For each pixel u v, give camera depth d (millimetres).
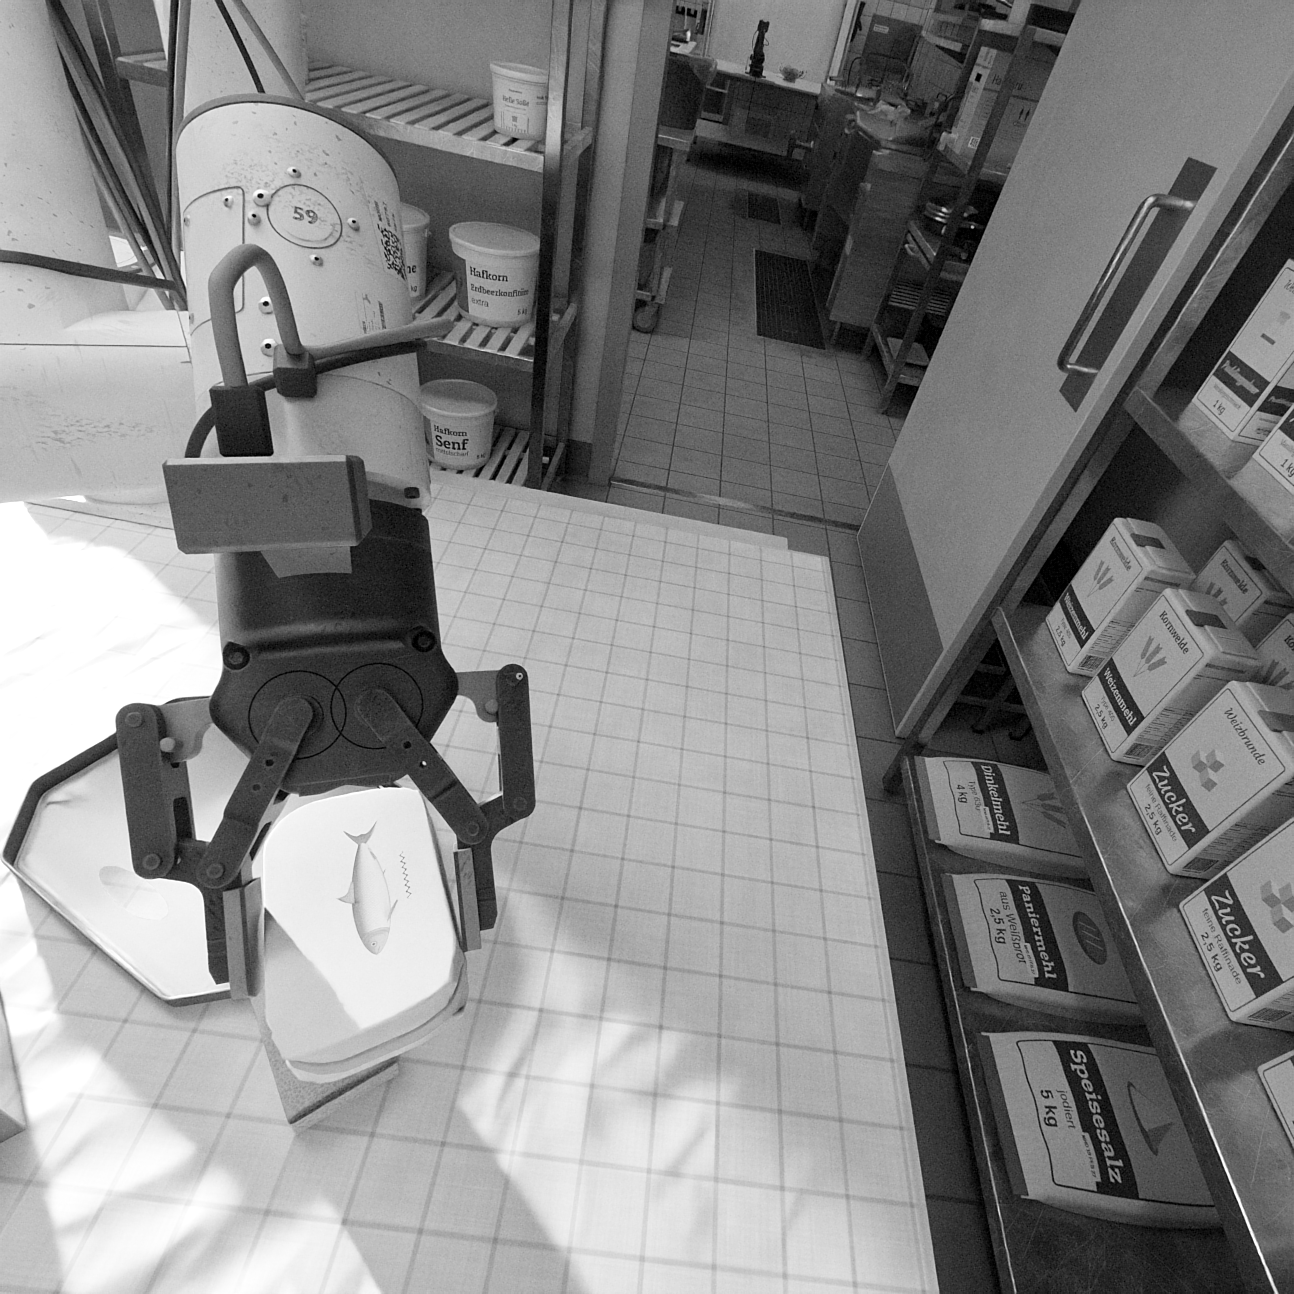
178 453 337
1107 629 1218
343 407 256
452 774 273
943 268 3129
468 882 272
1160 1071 1201
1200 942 912
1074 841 1525
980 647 1478
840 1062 478
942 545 1895
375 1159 399
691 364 3606
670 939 519
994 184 3563
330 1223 377
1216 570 1258
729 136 7551
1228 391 1035
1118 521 1234
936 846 1536
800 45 7629
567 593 776
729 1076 461
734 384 3521
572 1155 416
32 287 307
